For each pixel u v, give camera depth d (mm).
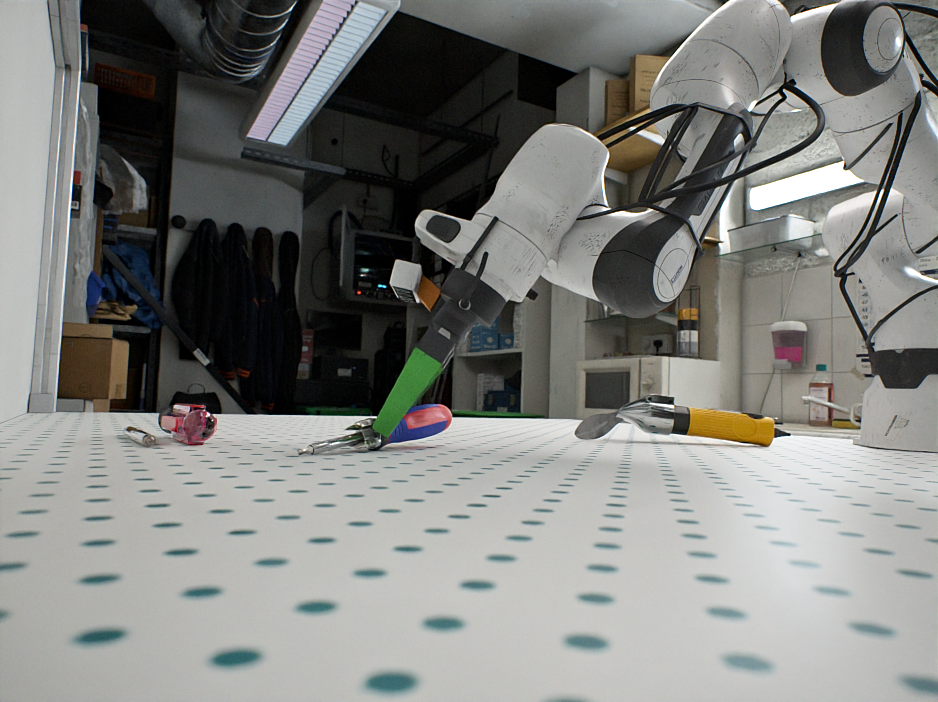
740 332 2693
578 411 2792
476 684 119
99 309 2684
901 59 796
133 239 4171
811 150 2490
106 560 196
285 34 4262
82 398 1691
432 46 4349
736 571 207
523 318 3394
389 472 442
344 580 183
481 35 2904
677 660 133
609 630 150
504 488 381
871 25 692
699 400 2480
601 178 668
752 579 198
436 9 2720
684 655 136
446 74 4721
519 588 181
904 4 762
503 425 1287
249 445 623
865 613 168
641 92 2568
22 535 224
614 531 265
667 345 2828
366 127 5302
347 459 520
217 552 210
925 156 840
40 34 965
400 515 285
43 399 1166
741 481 457
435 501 326
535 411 3387
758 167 624
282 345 3977
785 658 136
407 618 153
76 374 1691
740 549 239
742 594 182
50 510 270
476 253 606
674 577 197
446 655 132
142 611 152
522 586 183
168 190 4112
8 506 276
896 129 825
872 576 206
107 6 4012
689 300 2777
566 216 623
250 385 4026
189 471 412
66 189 1232
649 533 263
